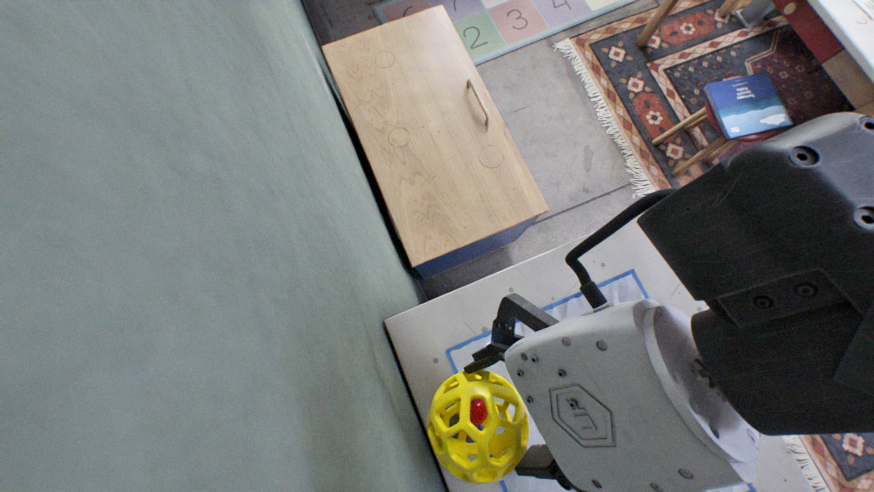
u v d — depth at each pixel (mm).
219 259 113
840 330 97
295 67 469
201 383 84
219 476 78
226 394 91
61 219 67
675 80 1415
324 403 143
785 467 290
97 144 84
